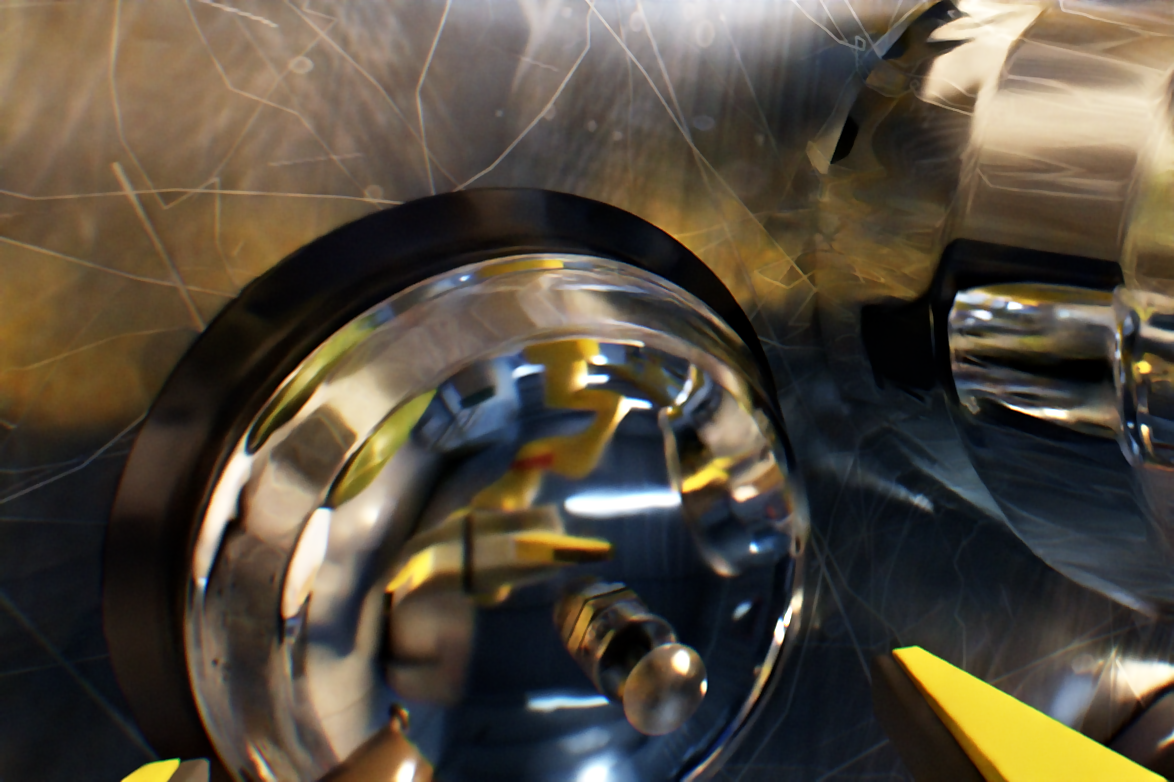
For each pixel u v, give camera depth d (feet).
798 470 0.497
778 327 0.623
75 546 0.463
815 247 0.635
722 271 0.607
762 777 0.613
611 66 0.579
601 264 0.510
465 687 0.400
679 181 0.596
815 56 0.637
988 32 0.595
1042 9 0.576
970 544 0.684
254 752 0.428
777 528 0.471
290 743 0.399
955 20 0.633
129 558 0.465
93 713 0.465
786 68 0.628
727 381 0.477
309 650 0.394
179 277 0.483
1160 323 0.432
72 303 0.464
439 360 0.436
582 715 0.416
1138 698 0.749
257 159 0.498
